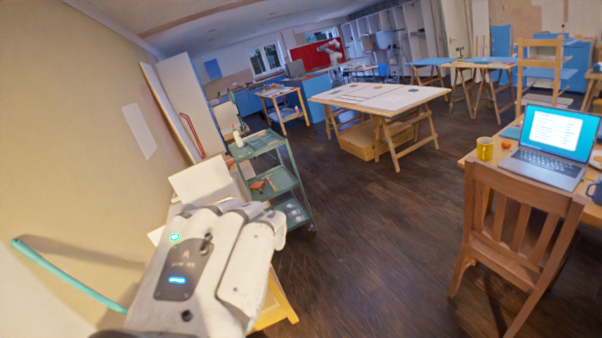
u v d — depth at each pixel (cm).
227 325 8.4
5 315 33.0
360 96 279.8
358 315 123.9
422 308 114.8
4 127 50.7
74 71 103.7
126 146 149.1
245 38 685.2
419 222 173.8
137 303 9.1
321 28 793.9
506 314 92.6
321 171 293.5
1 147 48.0
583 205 41.8
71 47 104.9
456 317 102.9
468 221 88.6
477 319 97.3
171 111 316.6
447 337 95.9
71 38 106.5
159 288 9.8
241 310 9.4
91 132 107.2
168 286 9.8
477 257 92.2
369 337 110.1
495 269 83.5
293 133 458.7
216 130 431.4
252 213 16.3
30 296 41.5
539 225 85.7
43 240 53.9
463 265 101.5
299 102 503.4
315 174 291.0
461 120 308.5
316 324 125.8
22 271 42.4
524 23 326.7
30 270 45.0
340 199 232.0
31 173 57.9
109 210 100.0
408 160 258.2
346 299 135.9
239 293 9.9
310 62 691.9
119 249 94.6
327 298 140.3
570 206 45.3
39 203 57.6
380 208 203.0
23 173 54.4
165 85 370.5
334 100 297.0
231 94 295.5
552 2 267.5
